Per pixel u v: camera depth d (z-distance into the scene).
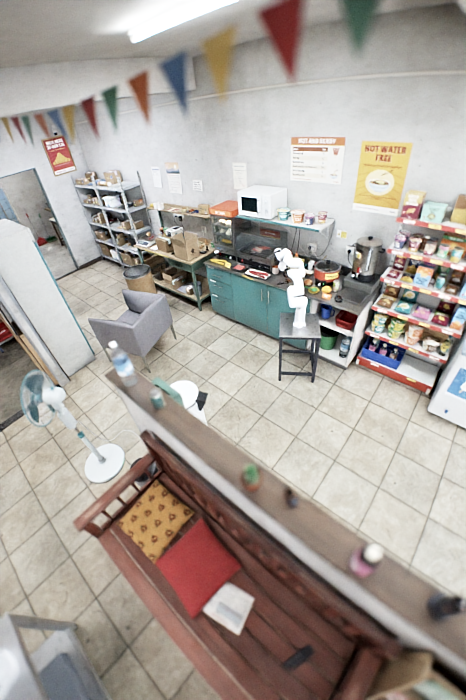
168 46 2.203
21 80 1.915
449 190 2.089
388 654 0.972
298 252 3.388
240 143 3.071
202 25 1.746
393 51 1.818
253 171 3.169
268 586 1.560
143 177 4.503
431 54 1.694
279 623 1.422
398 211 2.430
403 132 2.077
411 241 2.249
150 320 3.288
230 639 1.391
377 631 1.014
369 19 0.477
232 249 3.528
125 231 5.042
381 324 2.838
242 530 1.397
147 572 1.671
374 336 2.920
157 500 1.950
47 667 1.400
